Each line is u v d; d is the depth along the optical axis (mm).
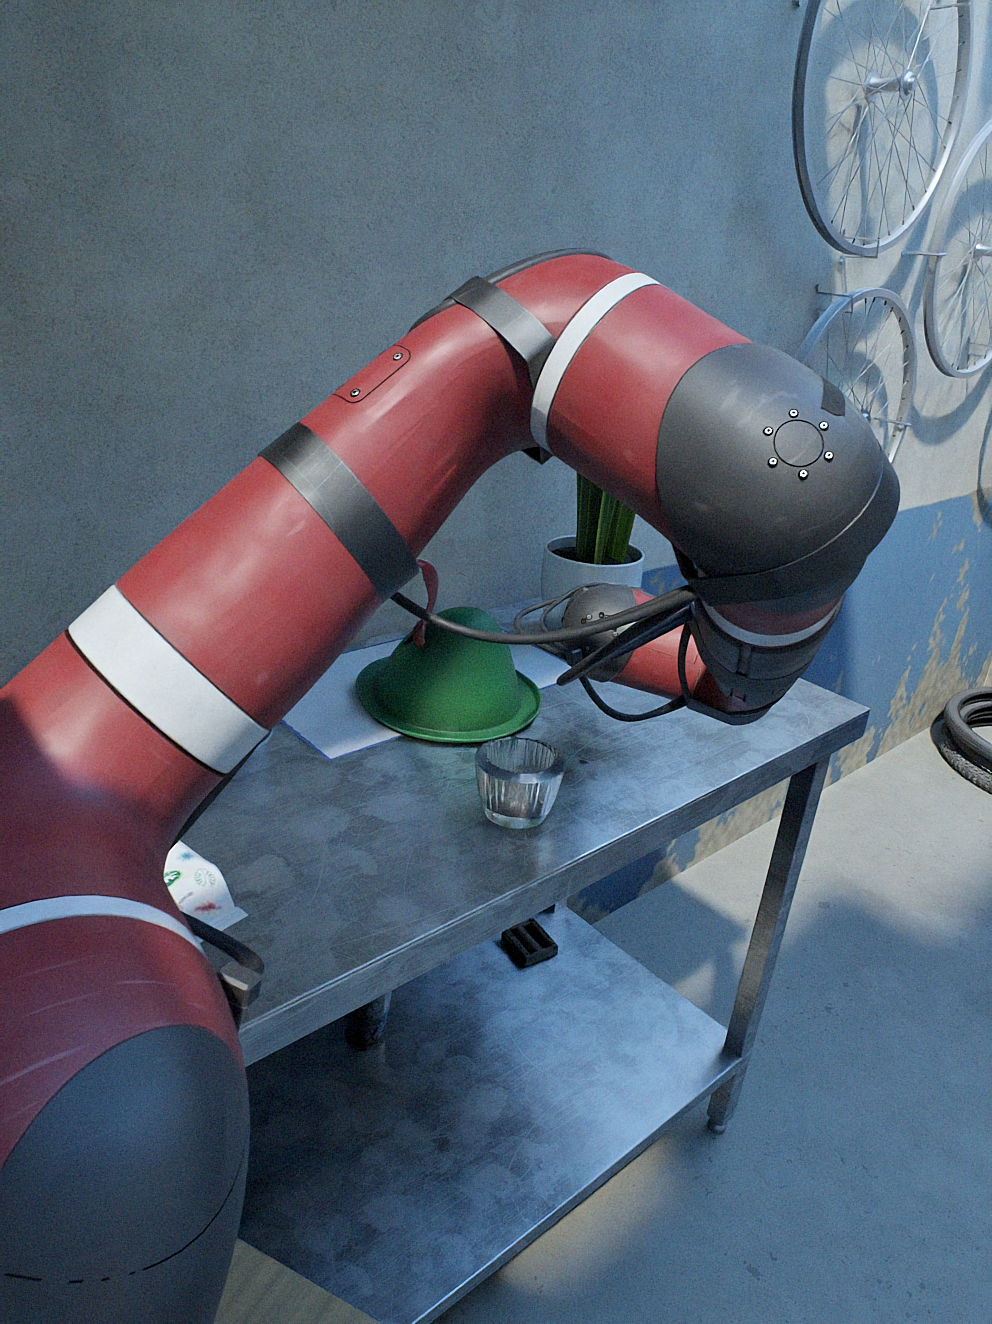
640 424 428
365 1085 1392
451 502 480
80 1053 273
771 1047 1768
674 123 1357
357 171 1064
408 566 461
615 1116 1372
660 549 1721
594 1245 1383
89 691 401
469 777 994
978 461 2559
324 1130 1315
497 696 1084
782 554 415
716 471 408
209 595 412
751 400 403
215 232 984
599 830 920
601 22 1206
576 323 439
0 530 951
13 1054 268
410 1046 1468
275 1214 1192
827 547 412
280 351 1084
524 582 1509
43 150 850
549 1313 1285
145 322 971
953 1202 1481
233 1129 292
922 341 2097
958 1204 1478
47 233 879
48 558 995
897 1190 1497
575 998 1589
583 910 2018
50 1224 245
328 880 819
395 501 442
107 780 398
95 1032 279
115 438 995
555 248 1298
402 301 1168
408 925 772
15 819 362
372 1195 1228
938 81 1768
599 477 465
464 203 1174
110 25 847
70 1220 247
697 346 424
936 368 2190
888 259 1877
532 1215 1217
